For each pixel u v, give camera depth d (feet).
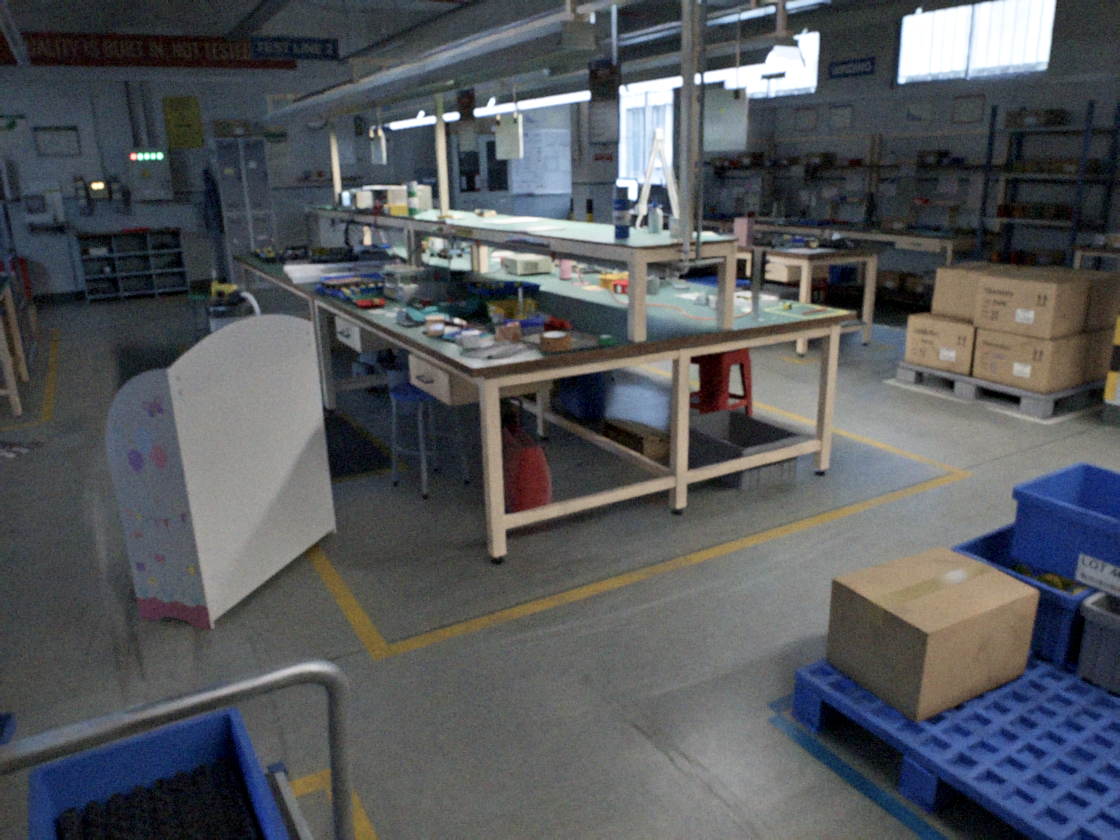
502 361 9.223
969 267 16.527
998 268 16.350
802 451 12.089
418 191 17.933
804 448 12.094
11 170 29.877
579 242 10.761
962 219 25.100
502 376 9.298
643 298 9.941
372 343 13.215
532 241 11.838
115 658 8.113
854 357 19.772
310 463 10.194
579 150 27.774
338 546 10.477
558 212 41.494
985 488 11.803
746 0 29.140
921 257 26.595
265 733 6.992
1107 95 20.881
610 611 8.816
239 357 8.762
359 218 18.880
